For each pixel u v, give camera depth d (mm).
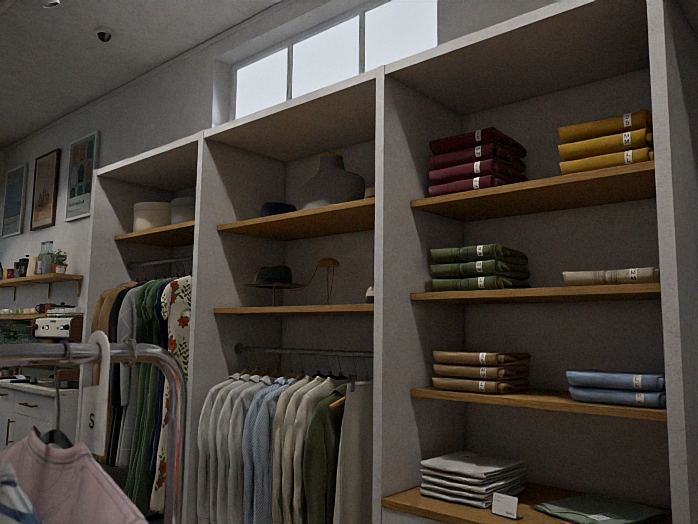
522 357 2087
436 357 2060
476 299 2046
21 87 4718
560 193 1924
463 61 1999
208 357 2768
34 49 4069
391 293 2049
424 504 1862
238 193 2968
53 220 5236
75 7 3528
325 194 2581
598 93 2132
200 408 2716
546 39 1842
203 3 3466
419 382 2138
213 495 2563
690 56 1719
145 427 3023
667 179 1455
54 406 3523
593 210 2103
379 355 1995
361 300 2779
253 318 2985
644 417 1583
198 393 2714
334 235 2936
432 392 2028
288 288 2929
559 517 1736
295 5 3340
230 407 2560
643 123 1697
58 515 640
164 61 4225
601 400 1699
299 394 2330
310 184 2696
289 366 3058
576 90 2188
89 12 3582
